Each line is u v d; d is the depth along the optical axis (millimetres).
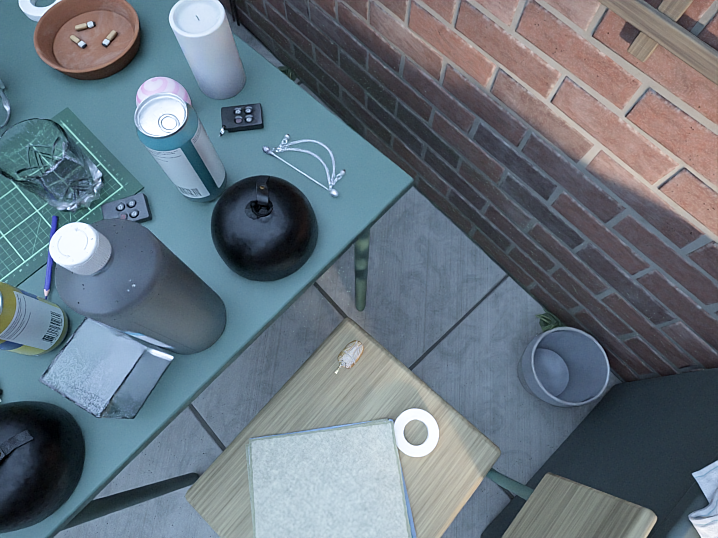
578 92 747
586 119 770
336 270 1351
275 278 576
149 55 700
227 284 585
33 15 709
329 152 645
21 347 505
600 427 1070
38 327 507
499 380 1251
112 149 648
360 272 967
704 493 609
